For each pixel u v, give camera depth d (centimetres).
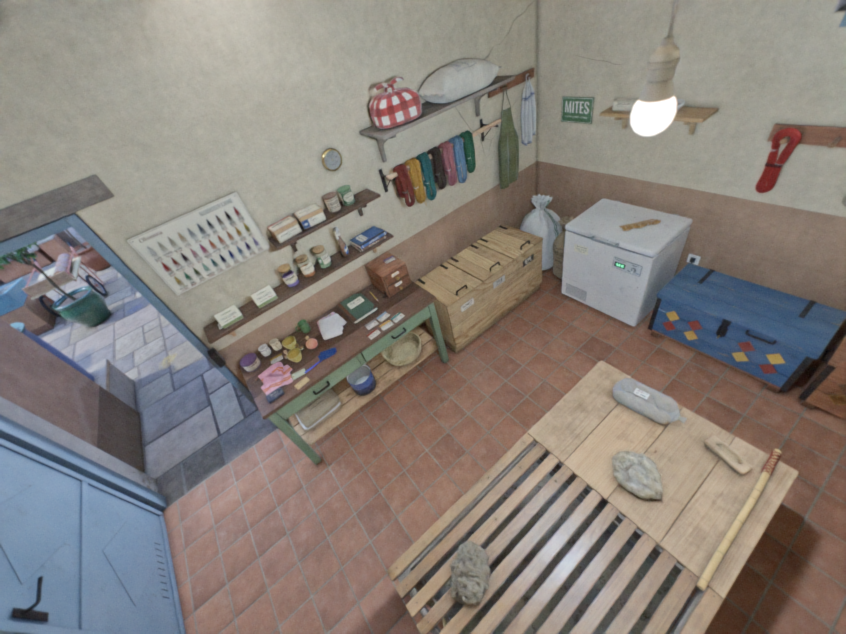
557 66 292.2
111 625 176.7
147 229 192.0
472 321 315.0
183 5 163.3
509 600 130.2
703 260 286.0
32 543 169.1
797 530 188.4
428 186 266.9
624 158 290.5
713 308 246.0
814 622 164.4
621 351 291.2
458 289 288.5
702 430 158.0
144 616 197.2
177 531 262.0
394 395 308.6
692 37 218.4
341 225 260.4
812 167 208.8
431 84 236.2
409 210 291.7
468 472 246.9
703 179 255.1
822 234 221.6
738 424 232.1
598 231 281.4
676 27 221.6
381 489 251.6
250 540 245.8
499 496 156.3
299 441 253.7
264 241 230.9
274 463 285.6
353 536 233.2
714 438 150.3
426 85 239.8
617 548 134.3
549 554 137.4
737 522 130.6
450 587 151.0
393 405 301.3
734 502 136.9
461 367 314.9
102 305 509.4
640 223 274.7
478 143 304.2
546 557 137.0
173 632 207.4
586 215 301.5
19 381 246.2
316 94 212.3
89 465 232.9
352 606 206.0
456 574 135.1
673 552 130.0
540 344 314.4
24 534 168.7
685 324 264.4
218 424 328.4
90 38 151.3
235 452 301.5
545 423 175.9
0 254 163.3
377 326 259.2
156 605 209.6
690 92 233.7
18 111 148.4
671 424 162.7
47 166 160.0
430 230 315.4
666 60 50.7
